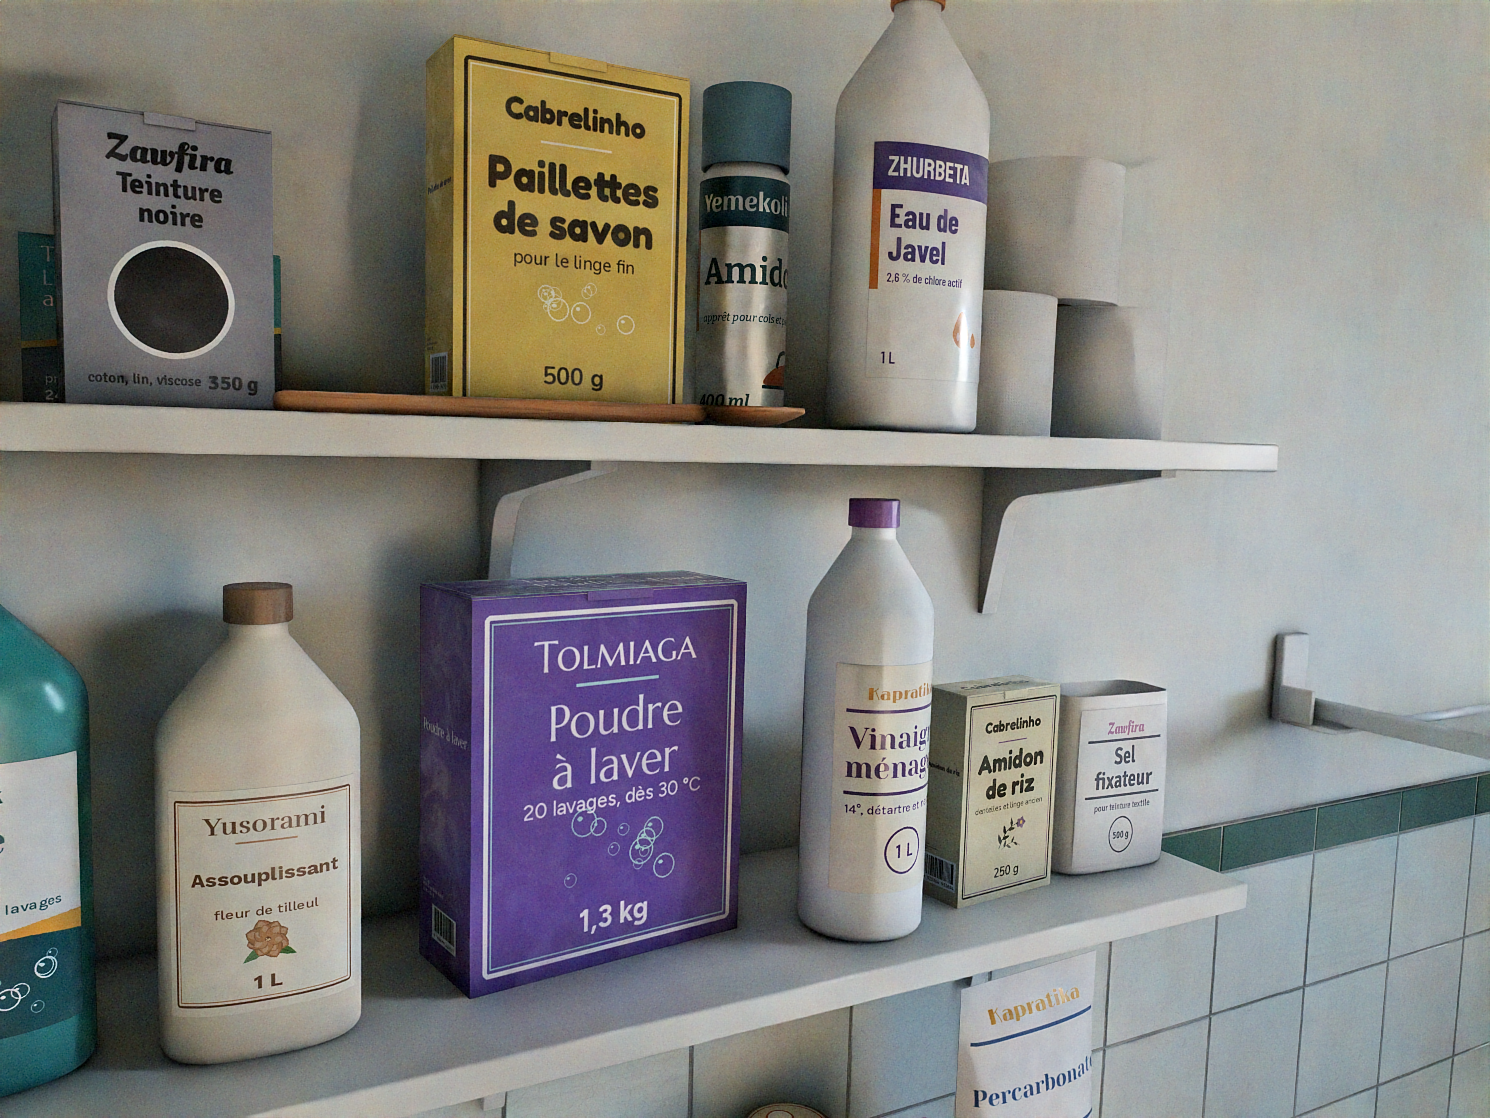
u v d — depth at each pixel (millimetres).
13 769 571
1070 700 917
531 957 721
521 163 670
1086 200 858
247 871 613
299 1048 636
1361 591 1318
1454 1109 1502
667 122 710
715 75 880
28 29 673
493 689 690
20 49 672
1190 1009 1235
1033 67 1023
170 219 579
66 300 559
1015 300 829
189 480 736
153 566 731
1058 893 892
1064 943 833
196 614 746
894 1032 1045
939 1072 1075
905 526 1006
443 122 666
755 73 896
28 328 620
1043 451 779
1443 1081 1484
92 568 715
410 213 784
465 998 701
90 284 564
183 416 531
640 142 703
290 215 749
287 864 621
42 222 685
